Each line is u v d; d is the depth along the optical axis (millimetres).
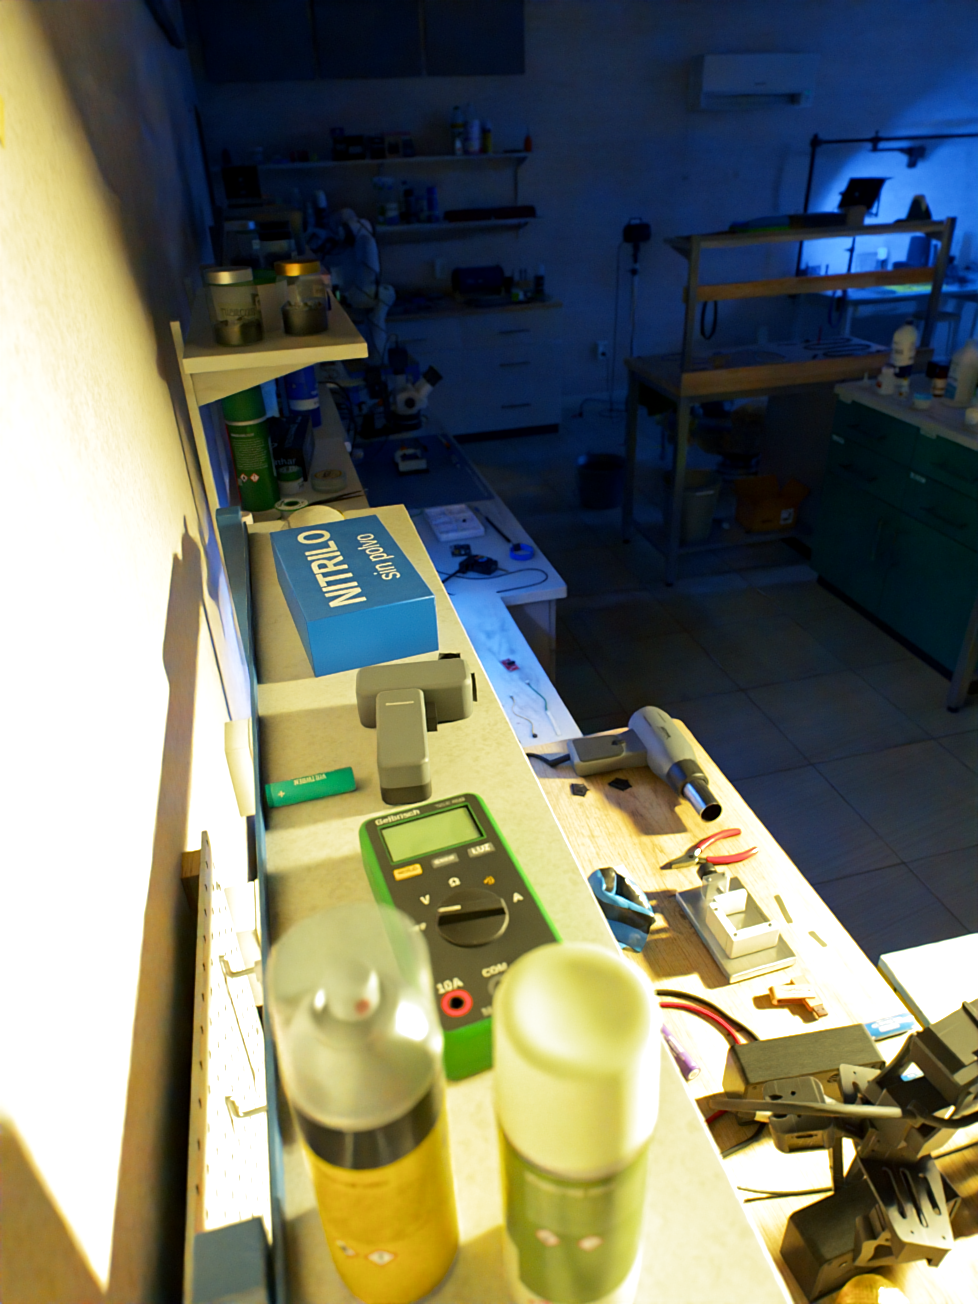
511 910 502
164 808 665
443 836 559
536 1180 294
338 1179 312
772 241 3262
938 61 5867
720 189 5912
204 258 2735
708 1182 404
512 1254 339
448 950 479
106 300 784
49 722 421
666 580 3861
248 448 1358
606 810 1291
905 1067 692
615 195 5757
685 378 3390
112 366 758
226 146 5070
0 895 328
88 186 789
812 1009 983
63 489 521
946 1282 755
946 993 1080
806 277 3365
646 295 6140
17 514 425
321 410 2061
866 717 2981
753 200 6005
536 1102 272
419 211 5401
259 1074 780
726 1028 969
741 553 4149
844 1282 751
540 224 5725
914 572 3162
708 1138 422
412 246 5591
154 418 972
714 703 3084
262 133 5084
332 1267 379
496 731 714
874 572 3382
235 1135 610
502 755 686
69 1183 349
